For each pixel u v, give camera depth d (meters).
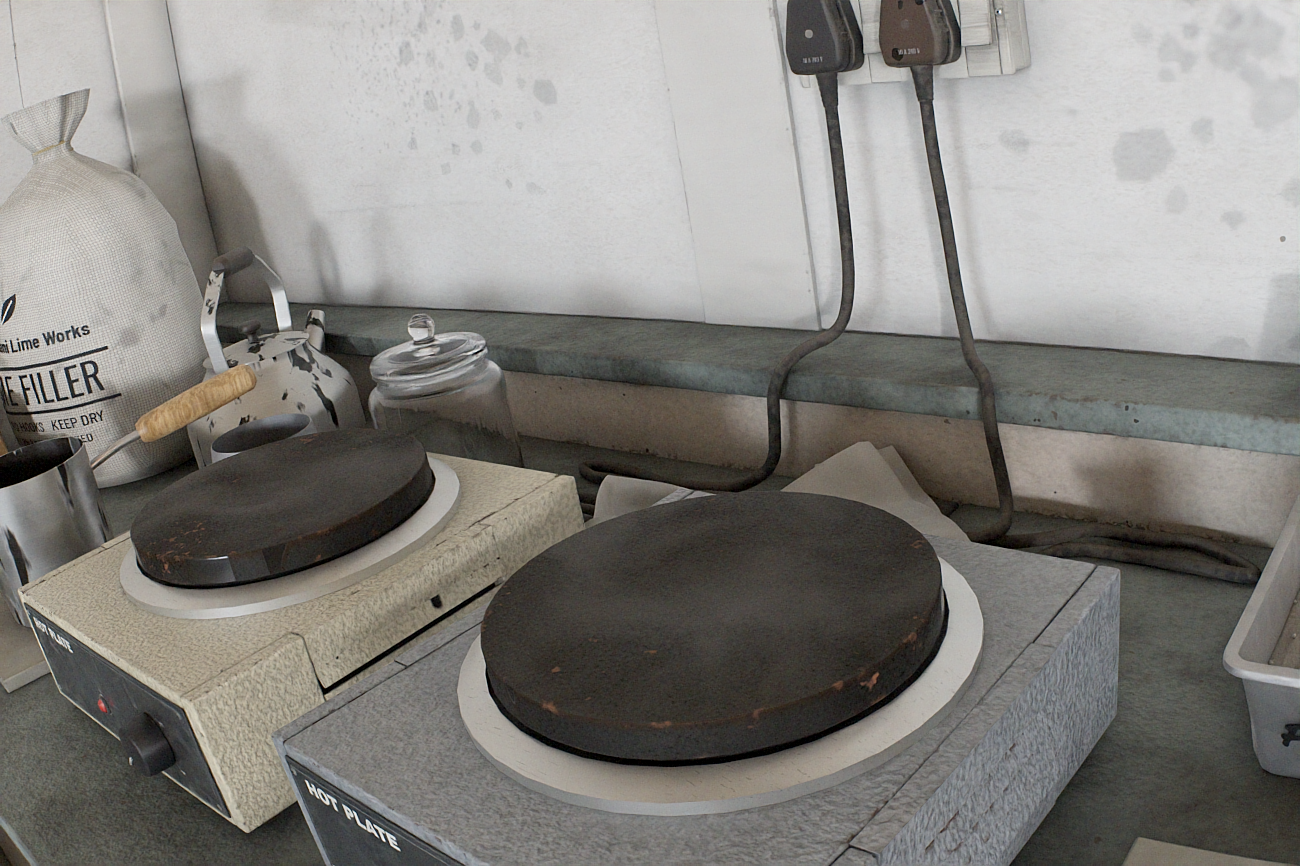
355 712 0.494
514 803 0.418
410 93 1.180
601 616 0.483
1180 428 0.683
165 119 1.473
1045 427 0.746
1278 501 0.667
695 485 0.911
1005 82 0.780
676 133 0.972
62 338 1.080
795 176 0.915
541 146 1.089
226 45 1.377
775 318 0.981
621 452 1.026
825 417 0.875
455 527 0.676
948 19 0.729
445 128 1.166
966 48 0.745
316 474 0.710
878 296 0.917
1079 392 0.731
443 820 0.413
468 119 1.139
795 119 0.902
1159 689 0.569
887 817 0.379
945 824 0.398
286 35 1.285
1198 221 0.729
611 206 1.061
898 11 0.731
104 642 0.591
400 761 0.454
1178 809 0.479
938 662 0.444
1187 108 0.703
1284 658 0.497
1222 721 0.531
